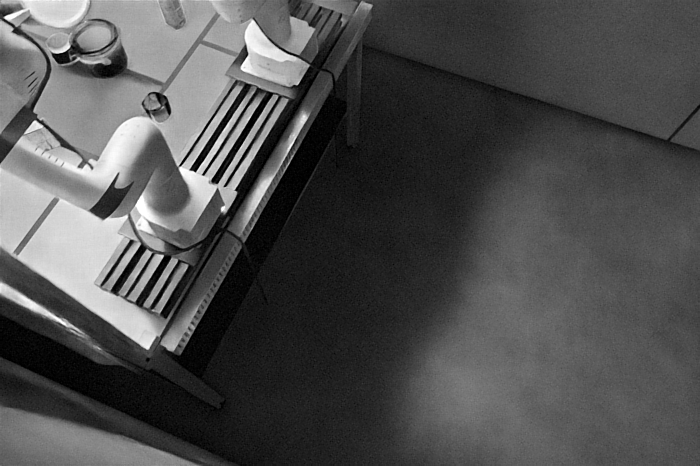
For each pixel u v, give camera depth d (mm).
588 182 2049
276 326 1825
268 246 1679
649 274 1902
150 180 944
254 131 1220
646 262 1920
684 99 1915
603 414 1714
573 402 1728
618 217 1991
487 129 2144
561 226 1976
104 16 1410
